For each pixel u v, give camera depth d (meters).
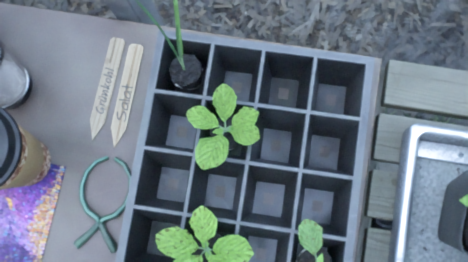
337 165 0.537
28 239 0.538
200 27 1.420
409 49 1.379
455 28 1.384
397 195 0.517
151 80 0.506
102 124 0.555
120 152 0.551
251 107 0.500
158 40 0.513
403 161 0.515
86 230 0.539
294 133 0.533
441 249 0.512
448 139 0.513
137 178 0.490
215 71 0.522
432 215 0.518
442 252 0.511
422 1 1.404
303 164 0.486
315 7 1.411
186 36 0.513
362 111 0.492
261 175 0.516
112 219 0.539
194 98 0.502
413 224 0.517
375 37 1.389
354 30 1.396
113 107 0.560
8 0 1.455
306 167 0.508
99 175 0.548
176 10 0.430
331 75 0.532
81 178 0.548
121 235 0.482
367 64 0.499
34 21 0.582
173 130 0.552
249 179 0.498
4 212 0.544
